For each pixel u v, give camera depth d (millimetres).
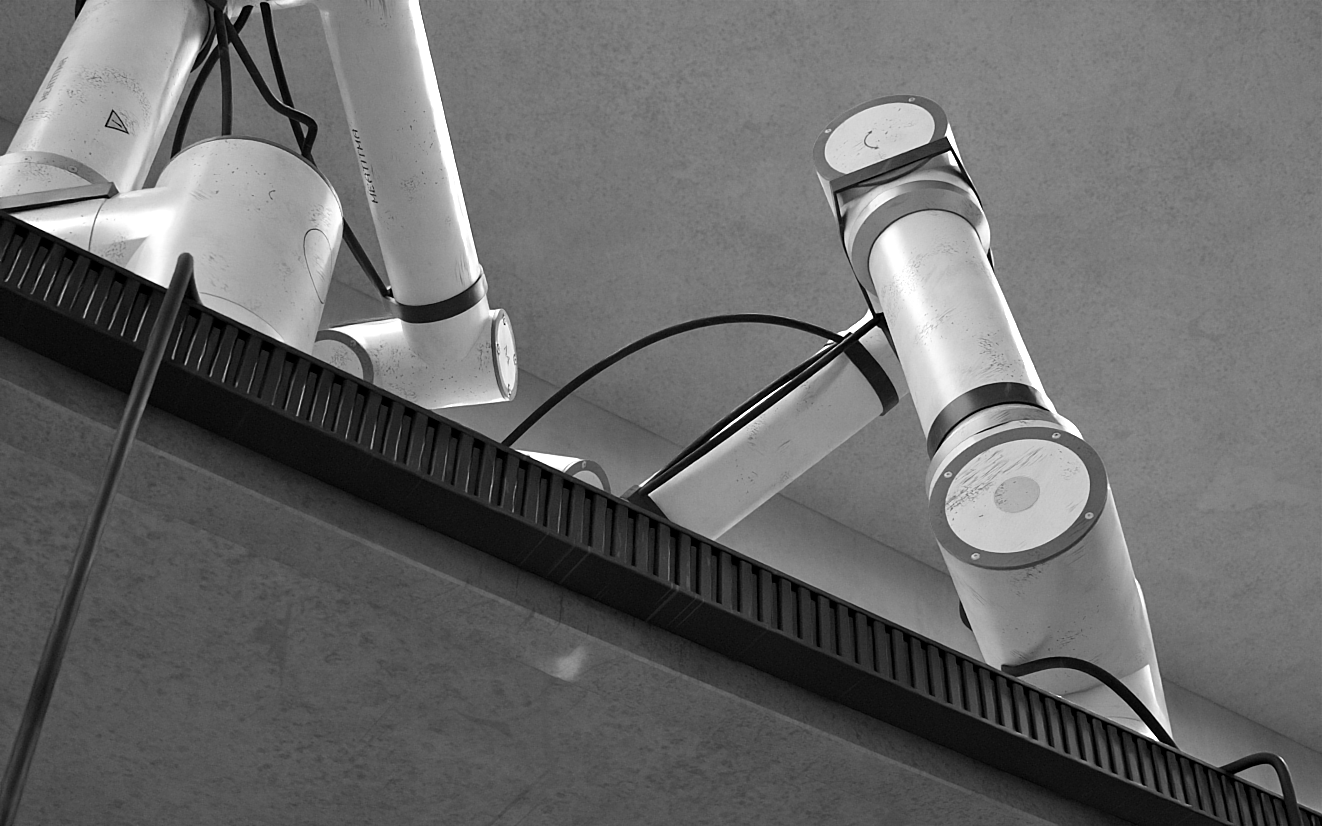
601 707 950
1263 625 3930
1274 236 3128
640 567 835
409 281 1395
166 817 1047
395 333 1454
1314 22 2801
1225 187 3053
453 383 1443
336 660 927
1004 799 948
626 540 842
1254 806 1015
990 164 3036
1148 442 3514
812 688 892
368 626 905
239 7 1266
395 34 1285
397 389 1449
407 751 985
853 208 1371
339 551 804
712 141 3017
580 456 3346
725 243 3177
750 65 2905
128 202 936
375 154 1334
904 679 898
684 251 3192
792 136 3006
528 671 929
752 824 1031
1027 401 1159
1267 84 2894
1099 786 954
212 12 1220
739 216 3133
